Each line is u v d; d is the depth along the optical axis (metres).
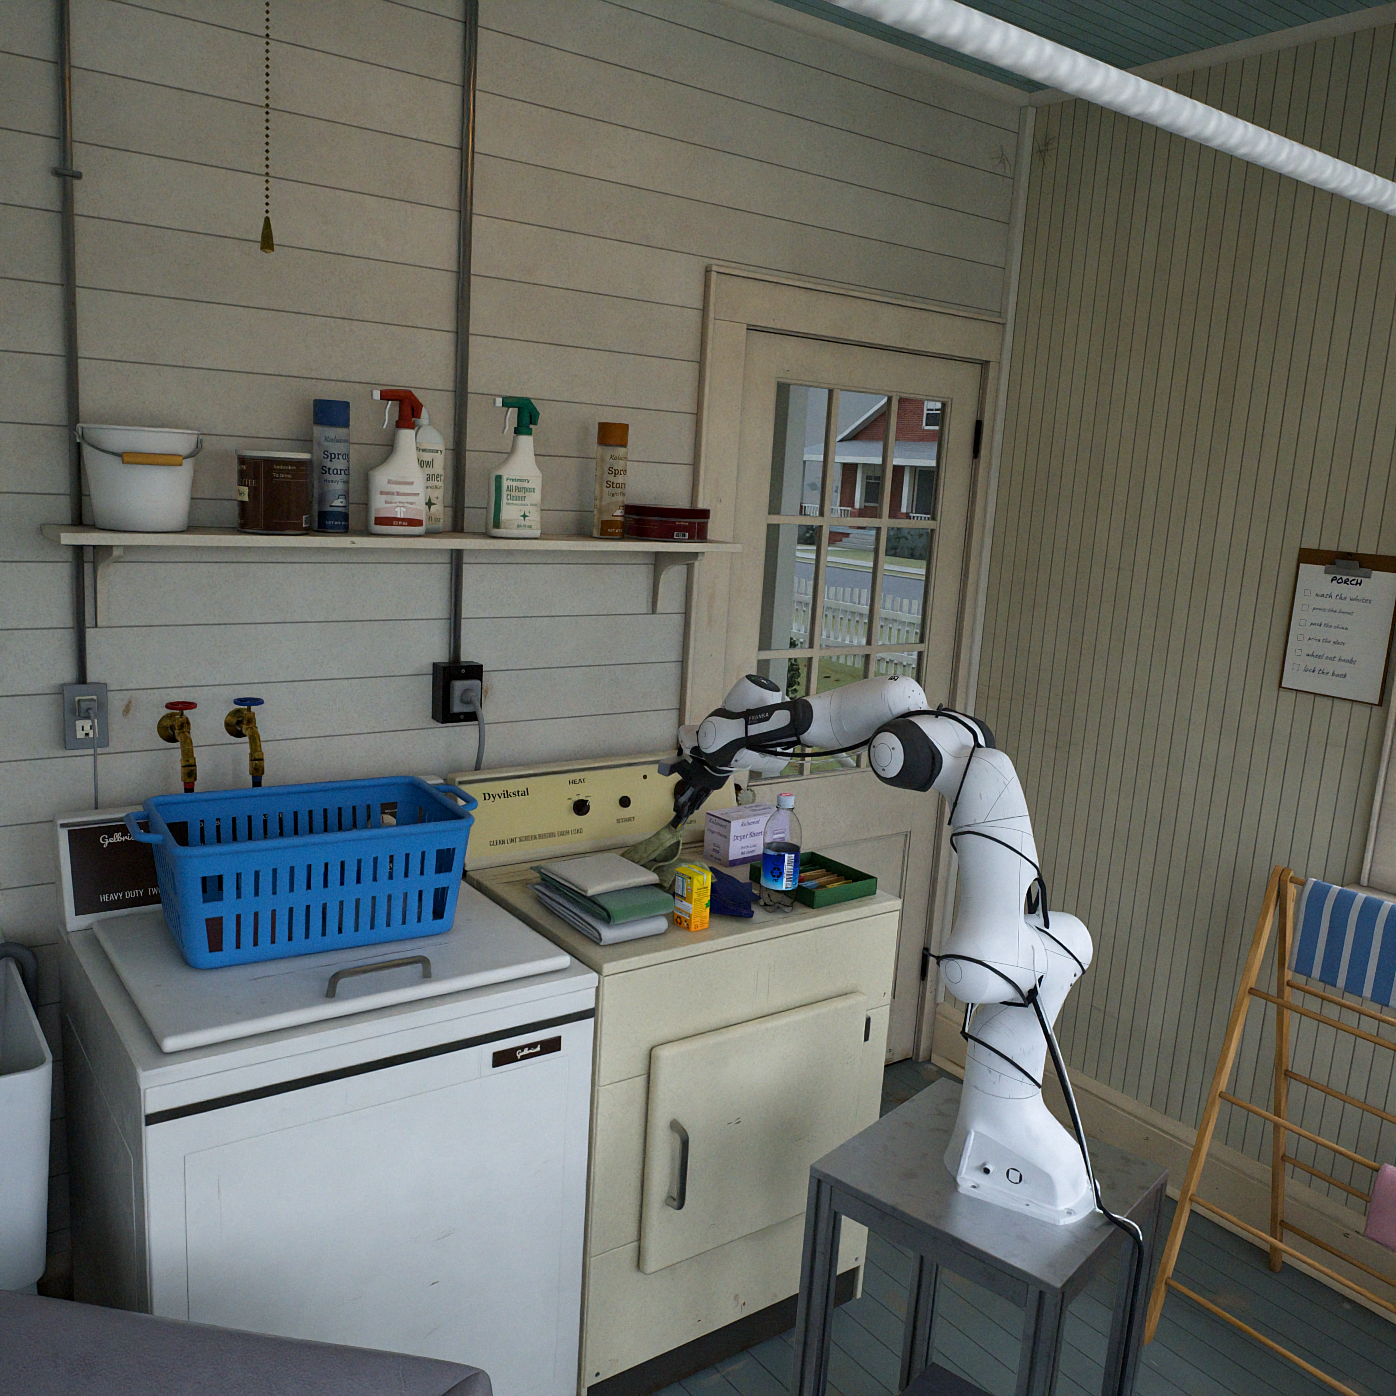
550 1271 2.019
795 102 2.811
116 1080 1.708
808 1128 2.314
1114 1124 3.198
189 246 2.126
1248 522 2.823
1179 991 3.043
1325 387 2.661
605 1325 2.150
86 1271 2.048
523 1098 1.922
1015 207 3.264
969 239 3.211
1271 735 2.810
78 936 1.976
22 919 2.170
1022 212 3.266
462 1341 1.940
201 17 2.069
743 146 2.751
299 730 2.403
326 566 2.374
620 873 2.178
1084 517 3.185
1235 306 2.816
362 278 2.311
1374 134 2.543
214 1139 1.638
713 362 2.789
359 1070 1.744
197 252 2.135
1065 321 3.195
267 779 2.384
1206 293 2.871
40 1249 1.732
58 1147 2.279
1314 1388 2.416
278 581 2.325
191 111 2.087
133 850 2.065
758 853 2.573
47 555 2.086
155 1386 1.323
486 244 2.441
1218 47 2.777
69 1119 2.100
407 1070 1.793
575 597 2.714
